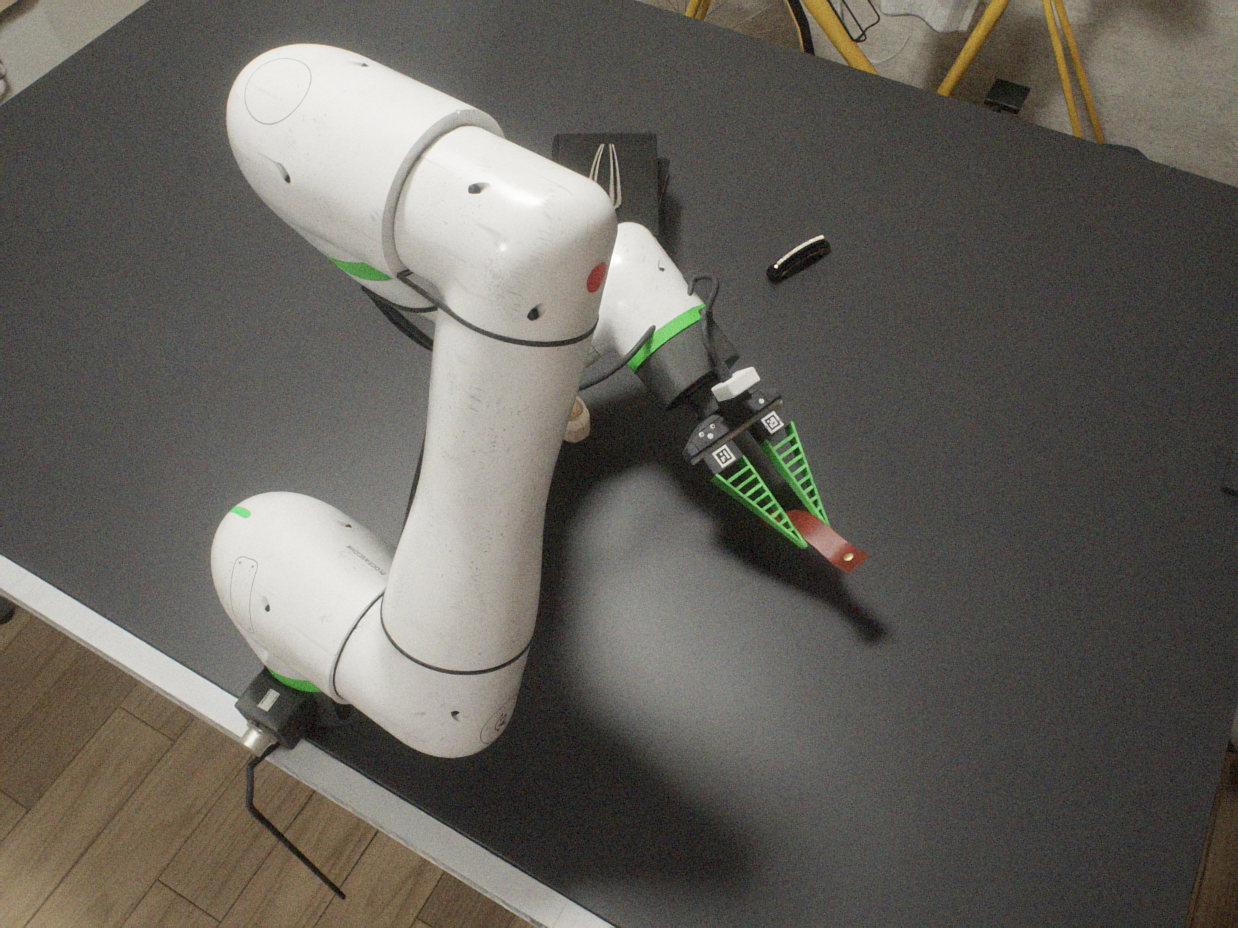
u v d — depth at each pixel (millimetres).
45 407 1304
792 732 1055
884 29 2585
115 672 1978
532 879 980
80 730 1914
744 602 1139
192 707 1081
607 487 1227
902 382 1312
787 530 1078
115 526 1203
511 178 626
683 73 1680
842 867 980
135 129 1614
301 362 1341
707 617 1129
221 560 904
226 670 1100
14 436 1278
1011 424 1273
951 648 1106
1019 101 2341
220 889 1753
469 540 744
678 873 979
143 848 1792
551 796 1021
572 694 1081
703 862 984
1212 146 2394
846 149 1569
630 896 967
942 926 950
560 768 1037
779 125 1603
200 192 1529
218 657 1108
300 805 1832
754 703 1073
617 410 1291
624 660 1102
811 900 964
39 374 1334
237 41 1744
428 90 673
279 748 1054
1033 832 996
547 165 641
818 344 1349
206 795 1843
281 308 1395
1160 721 1057
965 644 1108
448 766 1039
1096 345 1343
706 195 1514
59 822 1819
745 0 2718
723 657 1103
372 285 824
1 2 1988
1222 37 2213
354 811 1057
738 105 1631
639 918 956
